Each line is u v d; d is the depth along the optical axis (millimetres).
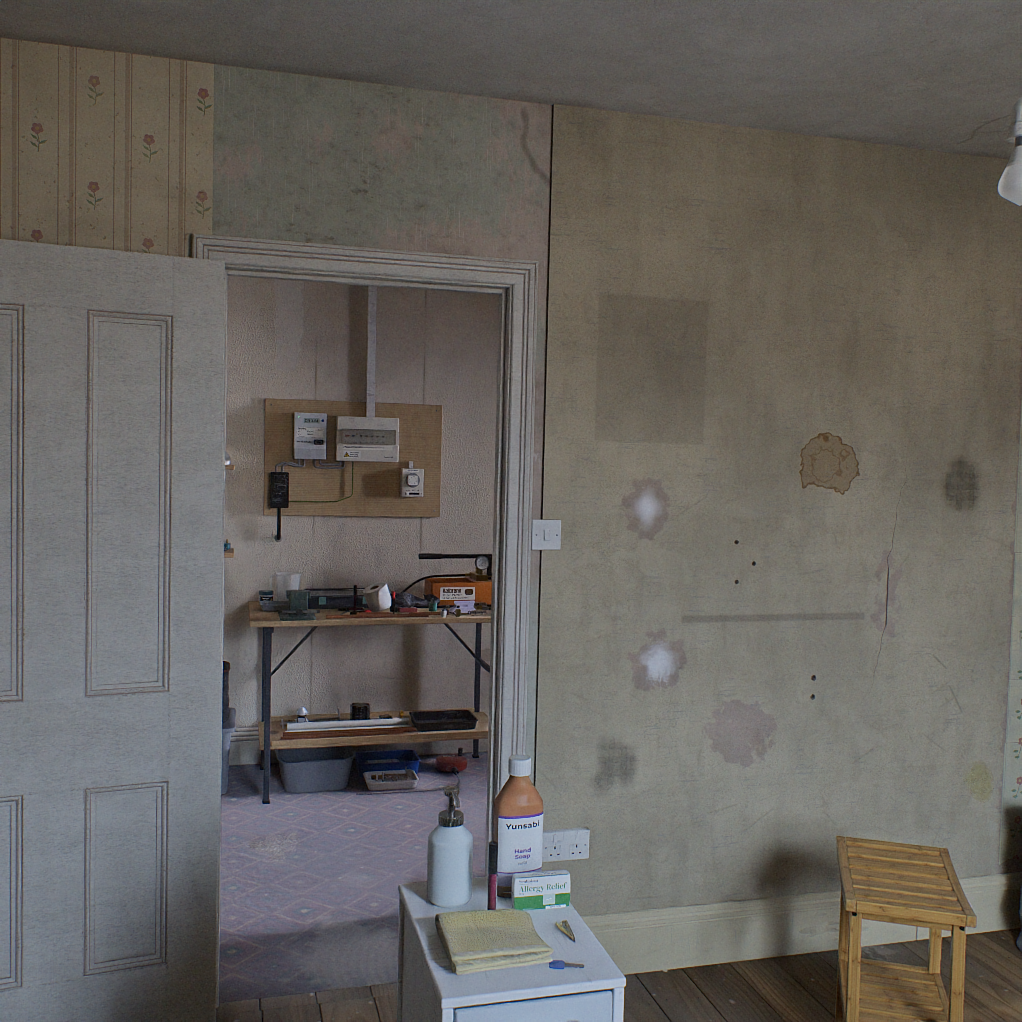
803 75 2603
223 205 2651
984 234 3254
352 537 5050
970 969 3115
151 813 2573
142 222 2601
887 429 3197
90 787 2500
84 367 2444
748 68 2566
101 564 2494
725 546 3069
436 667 5198
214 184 2642
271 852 3885
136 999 2570
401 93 2757
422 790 4633
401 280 2799
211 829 2622
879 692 3240
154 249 2612
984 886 3361
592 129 2890
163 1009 2598
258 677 4964
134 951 2574
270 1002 2827
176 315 2521
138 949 2578
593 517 2953
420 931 1557
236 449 4881
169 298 2512
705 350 3018
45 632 2441
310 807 4389
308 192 2706
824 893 3211
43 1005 2484
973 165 3230
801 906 3181
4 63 2499
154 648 2554
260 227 2678
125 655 2528
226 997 2847
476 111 2814
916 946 3256
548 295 2883
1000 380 3299
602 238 2915
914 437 3225
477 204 2828
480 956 1442
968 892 3345
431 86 2747
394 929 3281
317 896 3510
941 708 3305
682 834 3082
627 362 2955
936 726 3304
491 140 2829
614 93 2765
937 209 3203
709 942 3098
